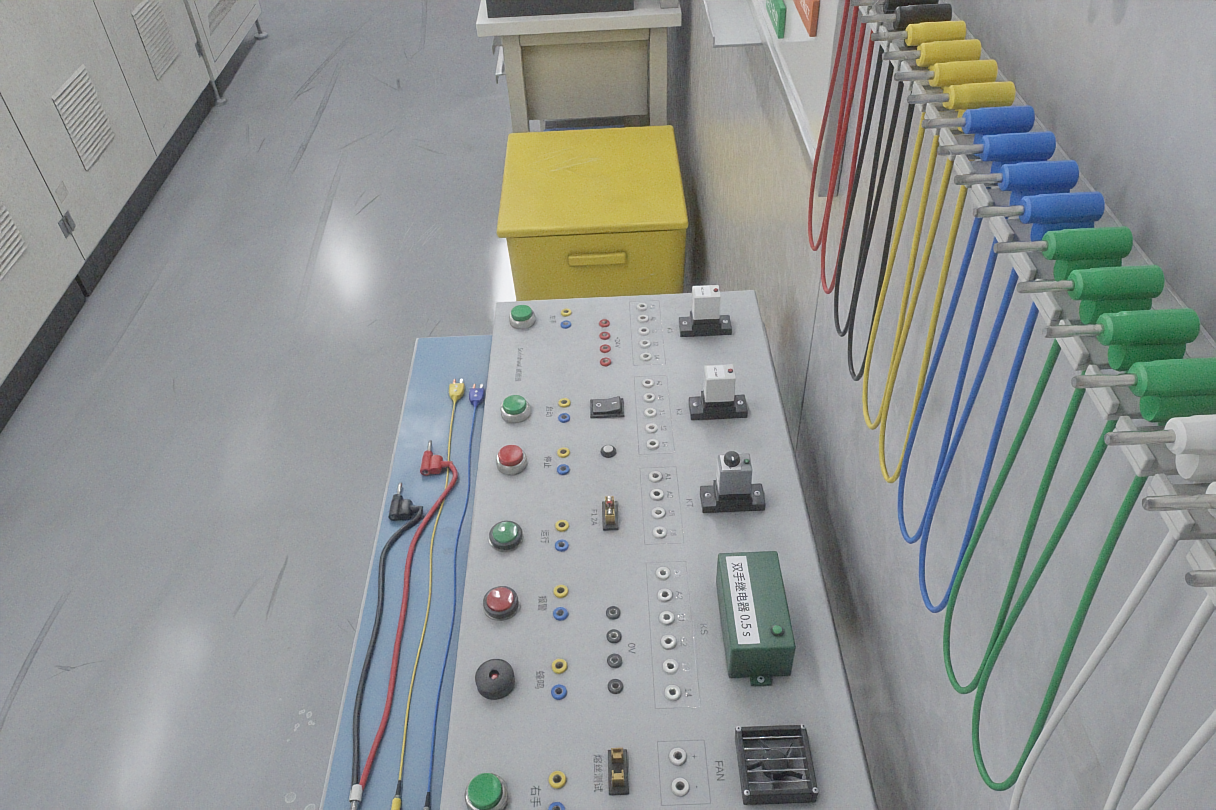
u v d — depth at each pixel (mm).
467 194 3054
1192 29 319
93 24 2737
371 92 3668
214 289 2724
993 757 524
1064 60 409
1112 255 327
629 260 1941
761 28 1077
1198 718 333
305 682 1757
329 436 2245
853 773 647
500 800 635
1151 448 280
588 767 659
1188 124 324
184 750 1668
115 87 2845
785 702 689
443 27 4131
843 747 661
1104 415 293
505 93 3603
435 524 919
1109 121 374
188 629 1857
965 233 532
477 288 2664
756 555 739
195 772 1636
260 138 3422
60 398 2397
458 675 718
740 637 685
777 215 1127
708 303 979
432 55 3908
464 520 923
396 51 3958
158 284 2756
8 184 2318
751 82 1281
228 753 1659
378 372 2412
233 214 3032
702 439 892
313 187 3137
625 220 1886
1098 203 342
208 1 3547
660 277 1973
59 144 2541
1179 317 290
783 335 1121
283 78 3808
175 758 1657
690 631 737
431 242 2853
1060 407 426
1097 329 293
